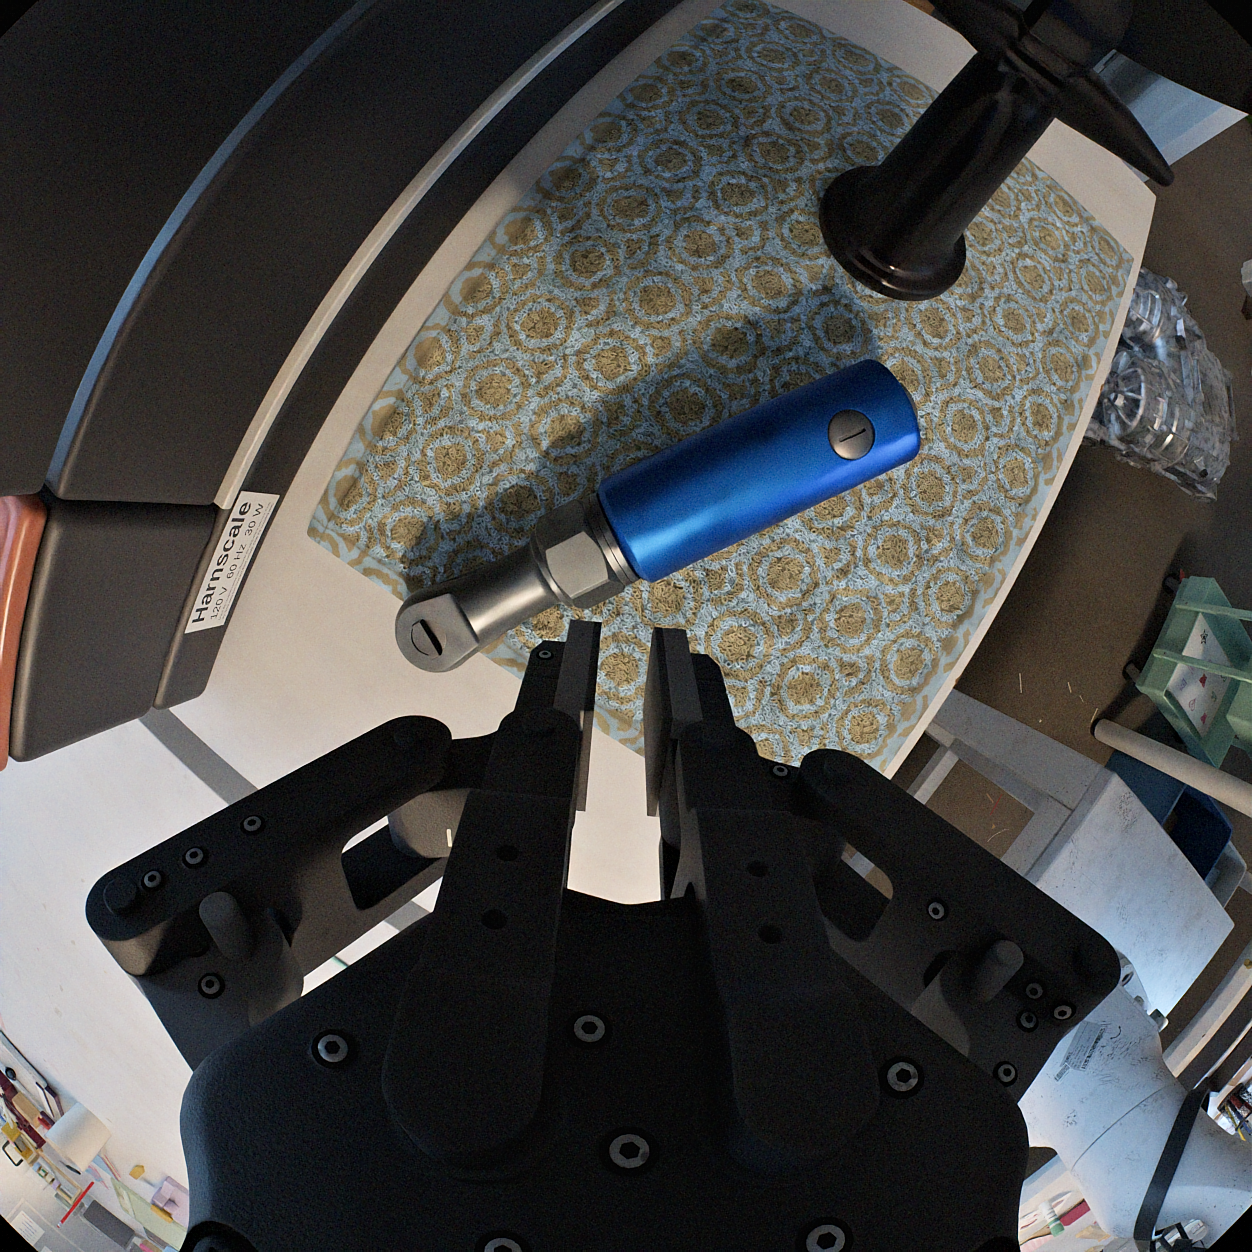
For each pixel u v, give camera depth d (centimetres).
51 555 12.3
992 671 115.5
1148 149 7.9
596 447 24.1
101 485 13.0
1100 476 108.2
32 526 11.0
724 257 22.7
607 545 20.6
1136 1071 22.5
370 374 24.3
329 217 15.3
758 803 7.8
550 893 5.5
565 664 10.9
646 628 25.0
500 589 21.7
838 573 24.3
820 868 8.6
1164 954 33.0
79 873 29.5
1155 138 47.4
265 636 26.1
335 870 6.8
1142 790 99.9
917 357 22.9
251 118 9.8
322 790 7.0
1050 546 111.2
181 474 16.6
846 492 23.9
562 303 23.3
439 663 22.9
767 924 5.3
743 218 22.4
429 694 26.1
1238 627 93.0
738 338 23.2
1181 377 81.0
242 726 26.8
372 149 14.4
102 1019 32.3
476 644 22.6
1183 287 97.7
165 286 11.1
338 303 19.2
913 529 24.0
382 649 26.0
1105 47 5.7
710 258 22.7
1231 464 104.2
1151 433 84.2
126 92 5.2
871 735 25.2
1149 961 33.1
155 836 28.3
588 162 22.2
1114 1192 15.3
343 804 6.8
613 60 21.5
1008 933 5.6
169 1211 36.2
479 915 5.2
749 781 8.2
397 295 22.4
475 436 24.2
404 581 25.1
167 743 27.7
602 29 17.9
